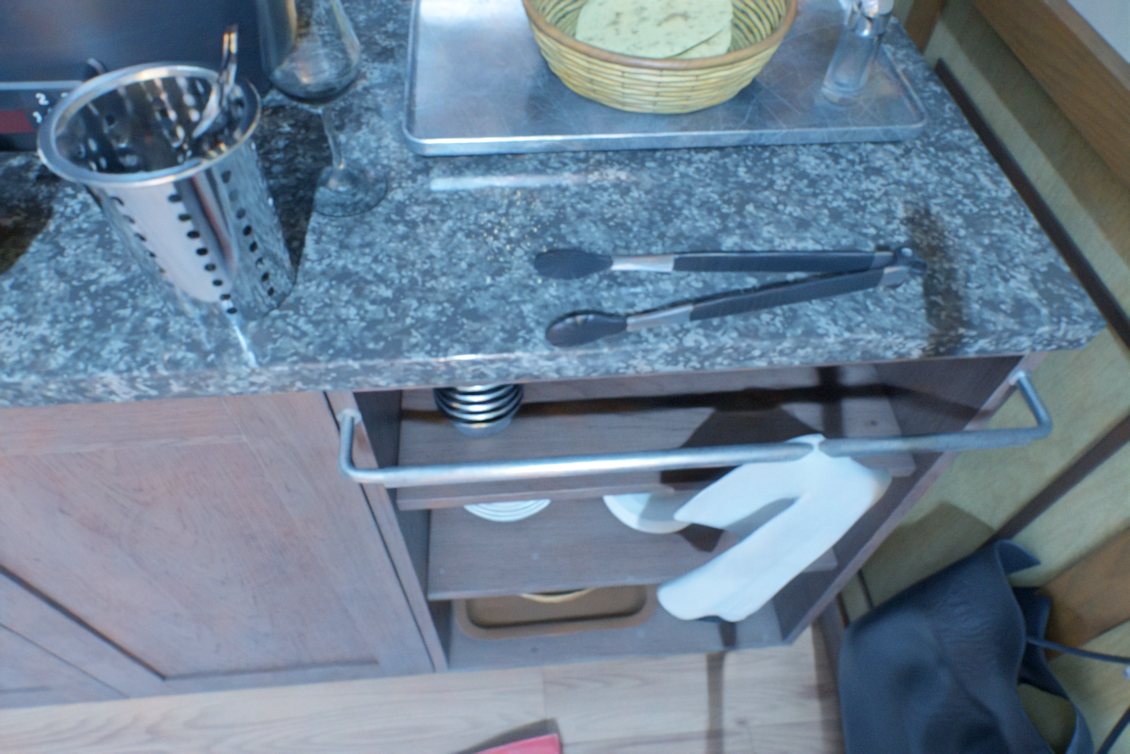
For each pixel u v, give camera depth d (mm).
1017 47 692
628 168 610
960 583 792
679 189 596
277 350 487
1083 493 665
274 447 575
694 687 1186
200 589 798
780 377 787
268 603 846
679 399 766
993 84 755
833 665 1200
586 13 671
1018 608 709
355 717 1146
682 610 649
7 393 476
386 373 494
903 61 720
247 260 460
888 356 529
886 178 611
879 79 671
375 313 509
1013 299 532
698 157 622
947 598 806
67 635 848
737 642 1125
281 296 504
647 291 528
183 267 442
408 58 657
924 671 881
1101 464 643
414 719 1147
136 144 462
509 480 704
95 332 492
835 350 517
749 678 1196
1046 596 714
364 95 663
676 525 909
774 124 625
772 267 529
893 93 658
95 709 1143
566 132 611
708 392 772
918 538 944
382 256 542
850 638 1030
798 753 1132
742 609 680
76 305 506
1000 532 778
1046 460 709
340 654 1012
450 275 532
